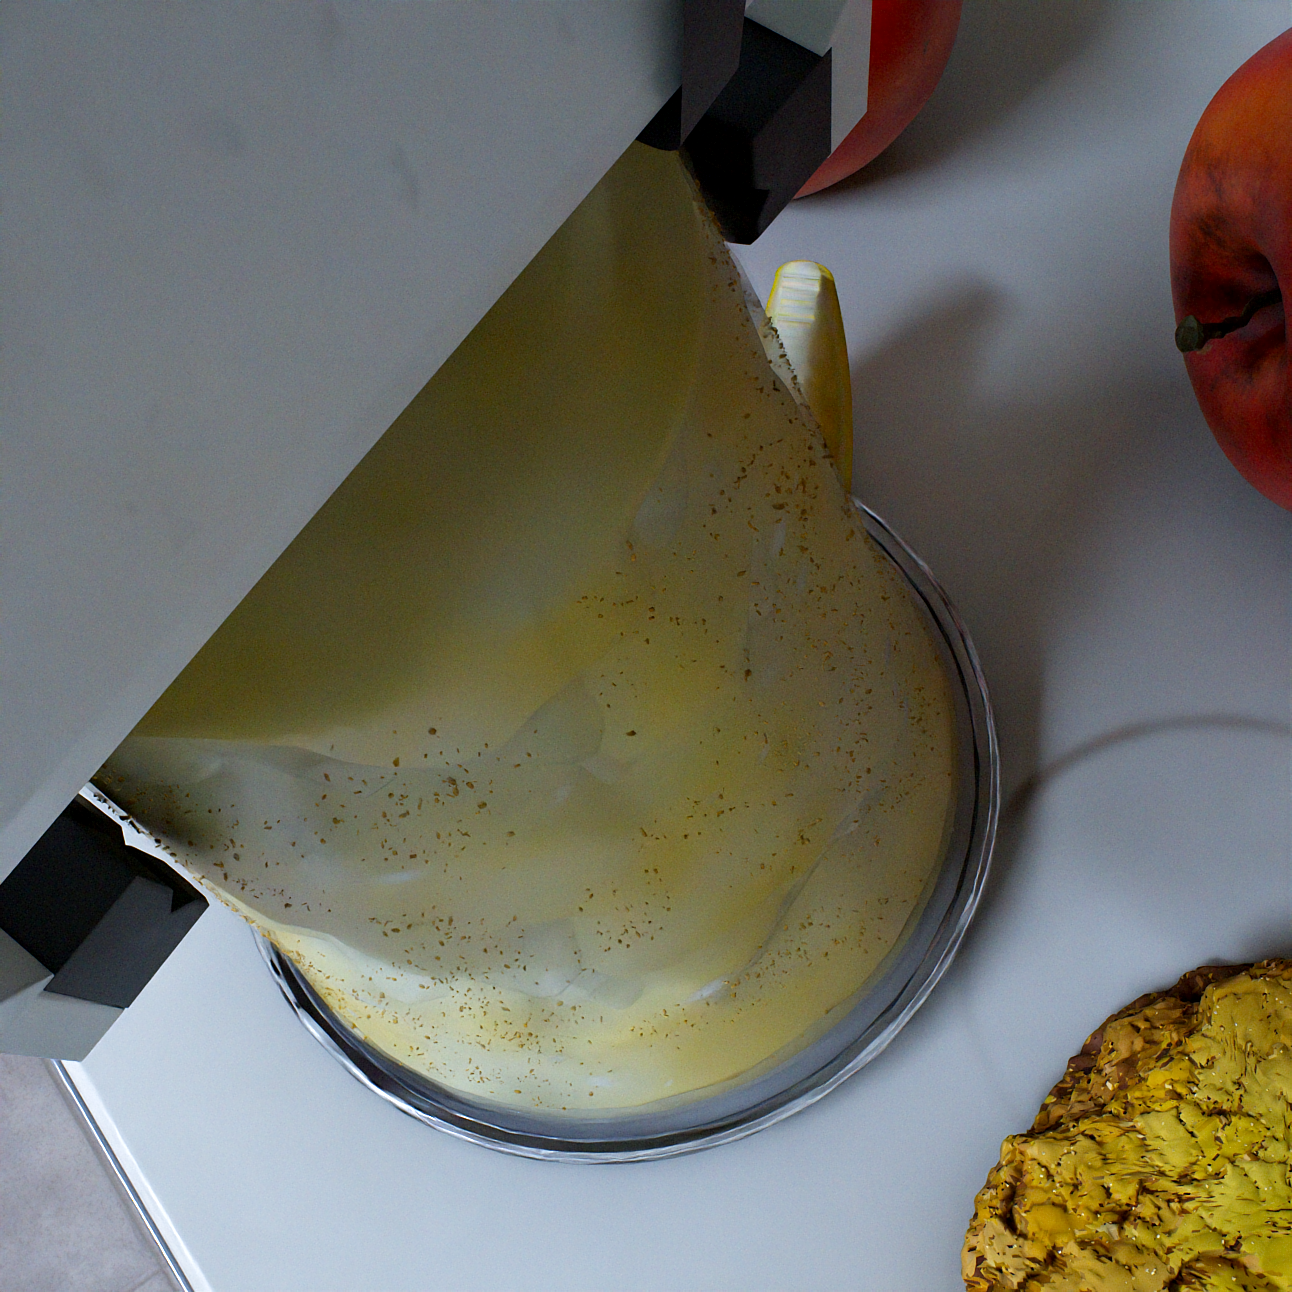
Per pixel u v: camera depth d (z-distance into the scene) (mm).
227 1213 203
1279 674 216
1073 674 219
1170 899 205
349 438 77
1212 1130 182
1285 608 219
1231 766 211
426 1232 199
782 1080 201
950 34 234
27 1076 1122
